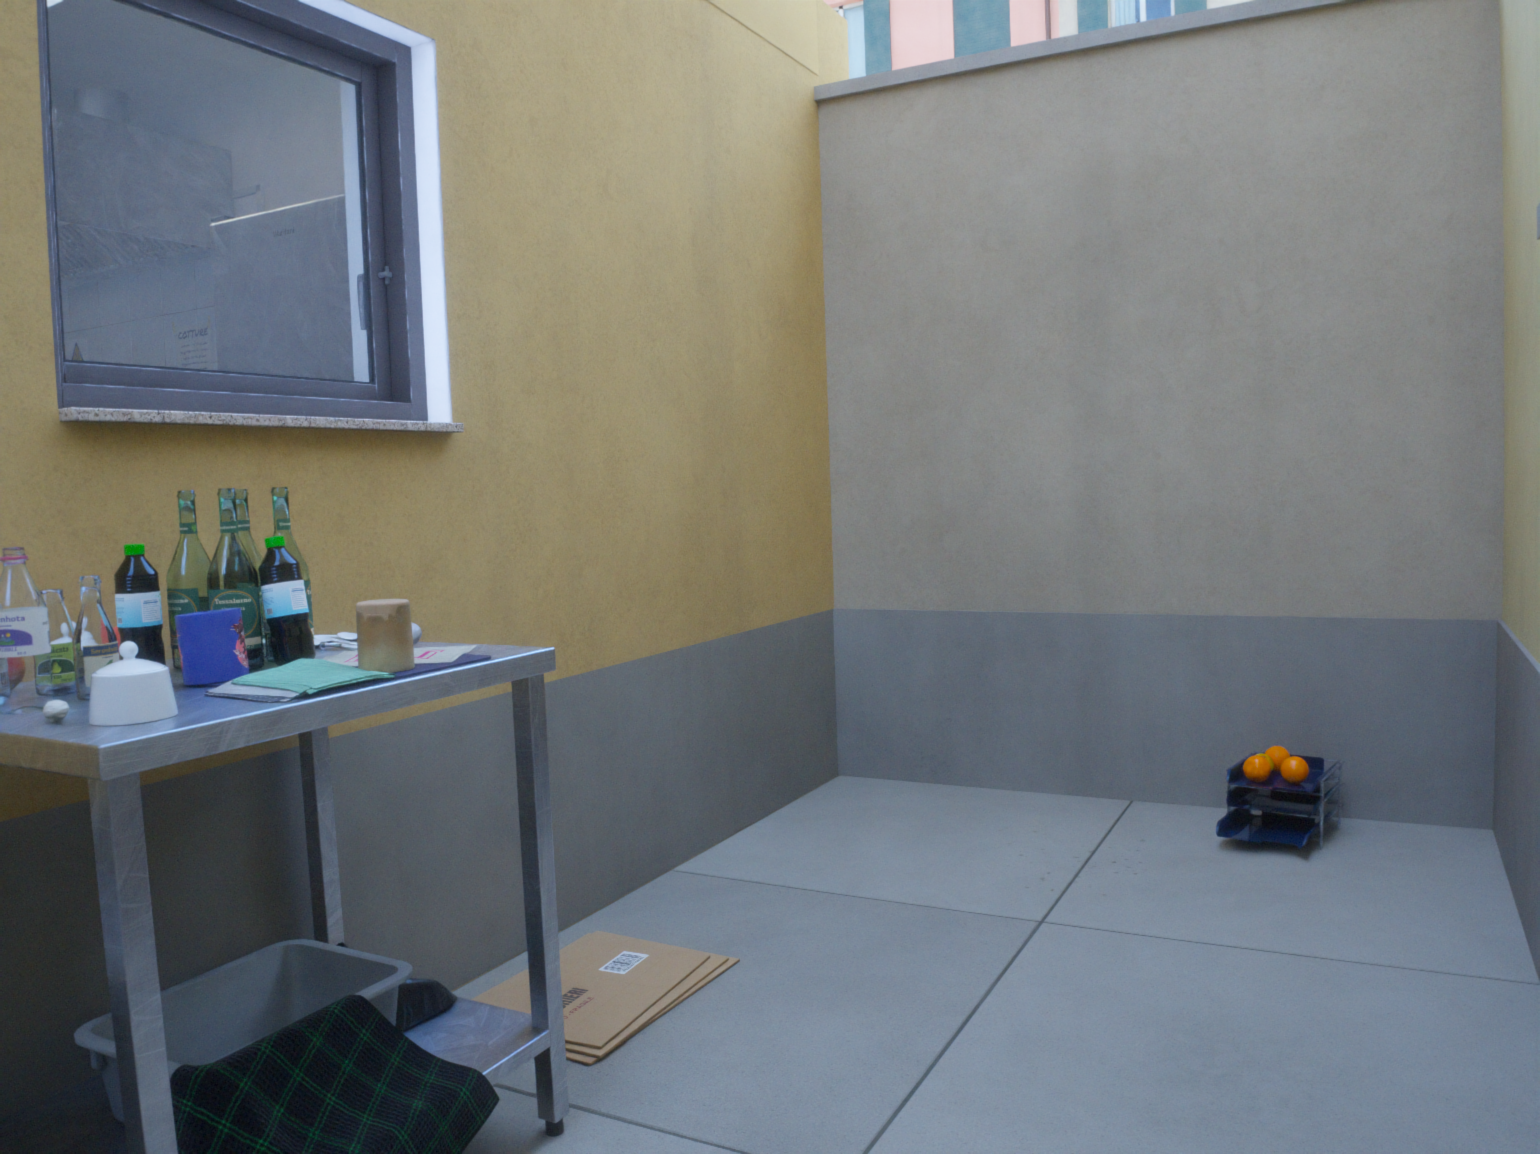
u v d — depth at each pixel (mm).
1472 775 3458
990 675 4139
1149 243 3776
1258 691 3726
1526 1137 1839
